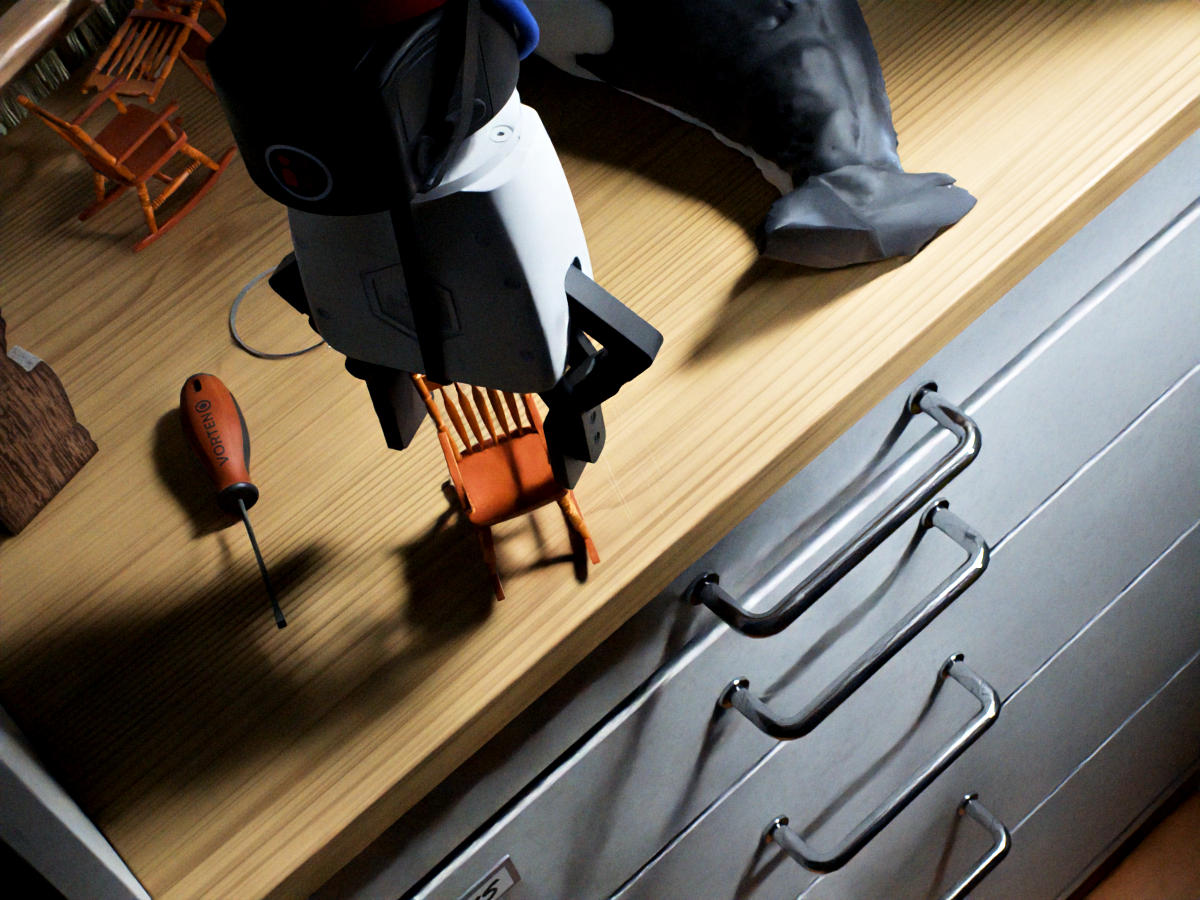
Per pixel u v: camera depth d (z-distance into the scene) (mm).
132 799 781
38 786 673
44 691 821
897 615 1020
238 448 852
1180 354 1073
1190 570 1288
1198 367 1102
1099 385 1025
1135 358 1036
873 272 864
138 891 727
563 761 877
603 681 851
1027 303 917
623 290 887
